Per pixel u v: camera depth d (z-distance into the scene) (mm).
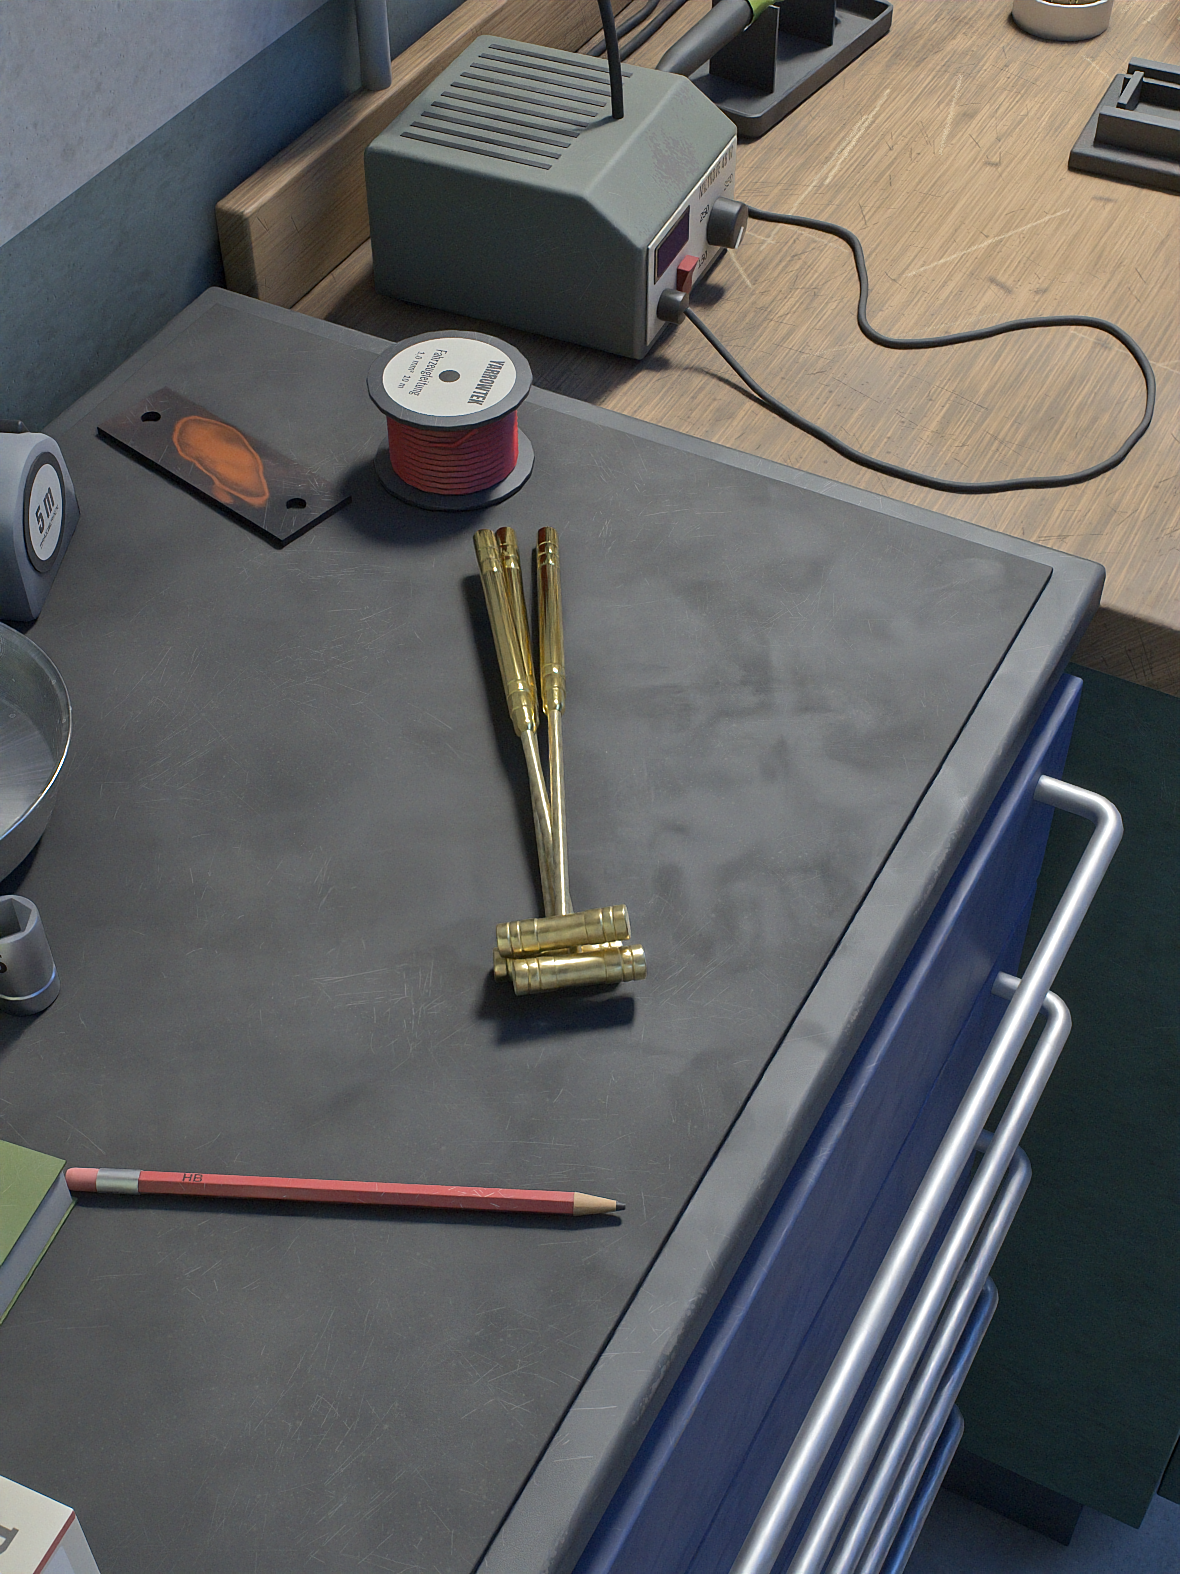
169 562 867
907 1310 1092
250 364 964
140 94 955
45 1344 619
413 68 1117
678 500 894
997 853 822
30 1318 625
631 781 779
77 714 804
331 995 710
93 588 856
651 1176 659
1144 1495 1431
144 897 740
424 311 1082
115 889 743
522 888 743
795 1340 784
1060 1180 1244
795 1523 974
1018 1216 1289
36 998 699
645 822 765
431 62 1125
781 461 994
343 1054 693
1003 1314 1368
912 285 1098
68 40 899
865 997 715
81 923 732
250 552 871
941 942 779
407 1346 619
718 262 1113
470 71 1069
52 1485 589
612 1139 669
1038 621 846
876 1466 916
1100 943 1094
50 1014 704
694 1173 660
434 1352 617
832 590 853
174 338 986
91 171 942
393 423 880
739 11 1188
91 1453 596
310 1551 576
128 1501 586
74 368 980
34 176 909
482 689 813
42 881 745
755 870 748
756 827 763
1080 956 1108
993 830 817
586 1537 599
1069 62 1265
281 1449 596
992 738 800
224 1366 614
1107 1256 1272
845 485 908
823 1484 1021
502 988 711
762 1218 674
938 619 841
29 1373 613
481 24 1158
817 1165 711
